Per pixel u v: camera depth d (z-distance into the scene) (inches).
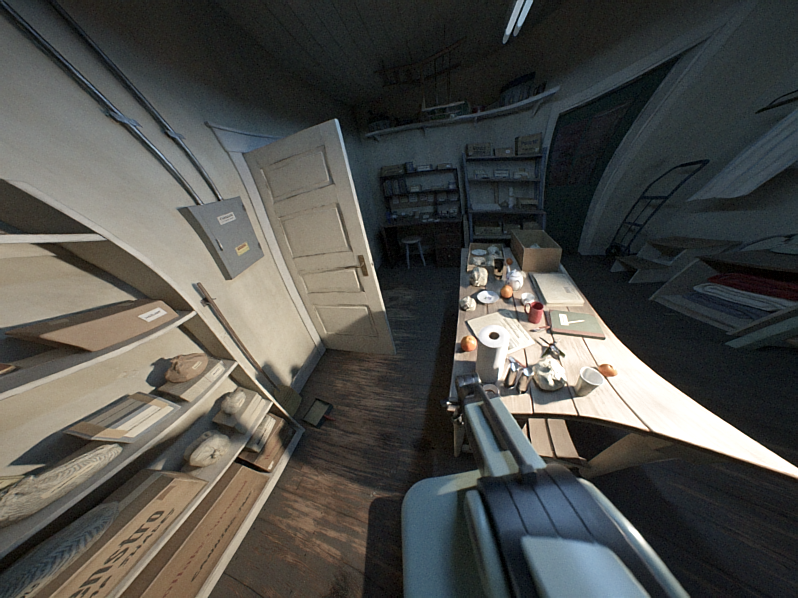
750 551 38.39
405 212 144.69
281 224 64.04
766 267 62.57
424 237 152.29
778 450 46.87
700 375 57.34
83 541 30.94
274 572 40.77
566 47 82.31
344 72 73.01
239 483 43.18
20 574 29.52
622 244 114.84
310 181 53.33
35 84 32.69
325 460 55.59
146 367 36.78
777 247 65.75
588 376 28.87
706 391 54.32
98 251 29.98
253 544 44.09
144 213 36.60
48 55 33.87
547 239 64.21
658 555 37.08
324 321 85.68
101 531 31.76
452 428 58.87
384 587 36.56
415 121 106.82
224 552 42.55
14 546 26.61
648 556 8.72
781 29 80.31
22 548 33.00
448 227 121.28
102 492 35.81
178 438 41.09
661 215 98.65
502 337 31.84
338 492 48.12
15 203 26.71
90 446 33.27
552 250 55.34
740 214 81.71
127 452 30.72
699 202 89.44
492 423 15.62
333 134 44.33
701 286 73.99
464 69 89.20
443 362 79.96
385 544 39.65
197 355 38.91
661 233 97.82
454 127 104.07
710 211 86.79
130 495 34.60
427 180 128.13
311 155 48.74
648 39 80.71
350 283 71.21
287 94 65.65
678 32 80.14
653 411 26.44
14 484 27.60
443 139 109.86
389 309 112.01
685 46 80.95
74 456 32.63
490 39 77.09
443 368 77.77
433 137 110.47
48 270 30.96
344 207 55.98
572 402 28.93
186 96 43.23
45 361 28.50
